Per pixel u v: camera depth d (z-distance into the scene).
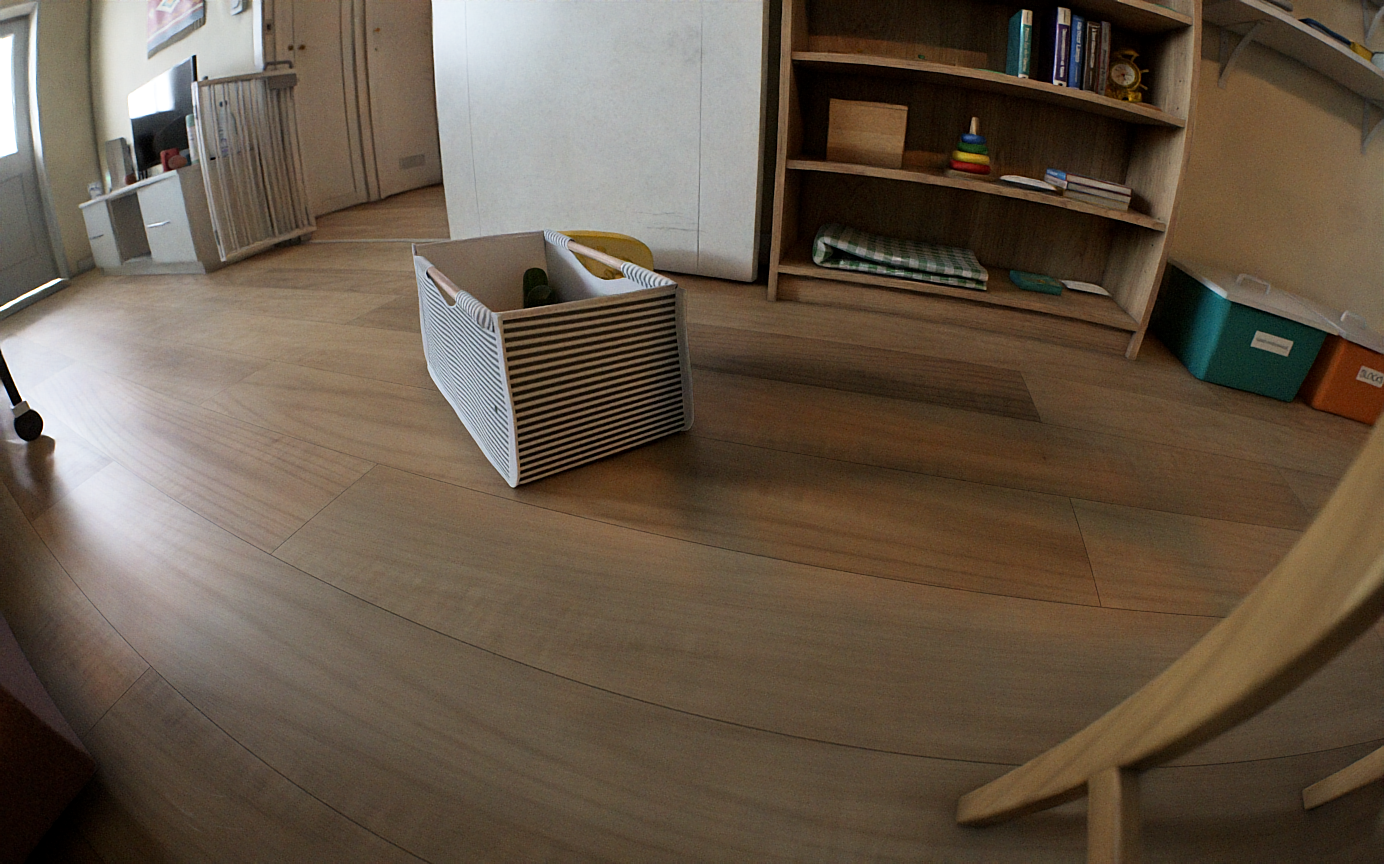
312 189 2.461
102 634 0.364
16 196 1.728
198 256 1.618
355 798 0.294
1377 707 0.224
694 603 0.486
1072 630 0.428
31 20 1.171
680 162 1.188
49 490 0.546
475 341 0.607
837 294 1.154
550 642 0.443
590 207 1.346
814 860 0.275
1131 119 0.851
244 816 0.256
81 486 0.566
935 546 0.542
